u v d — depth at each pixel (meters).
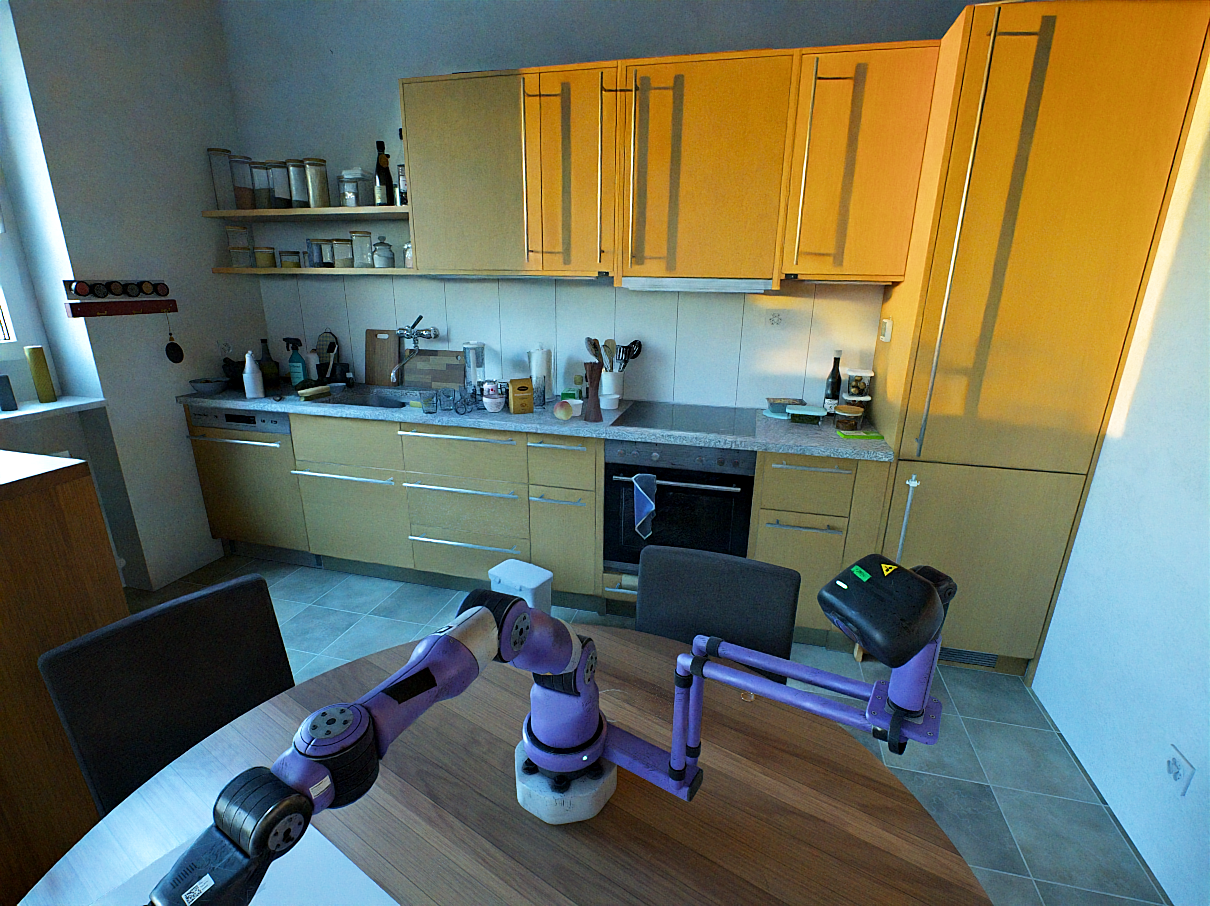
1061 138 1.653
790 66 1.973
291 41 2.723
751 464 2.172
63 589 1.224
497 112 2.258
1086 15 1.557
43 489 1.173
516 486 2.454
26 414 2.147
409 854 0.717
